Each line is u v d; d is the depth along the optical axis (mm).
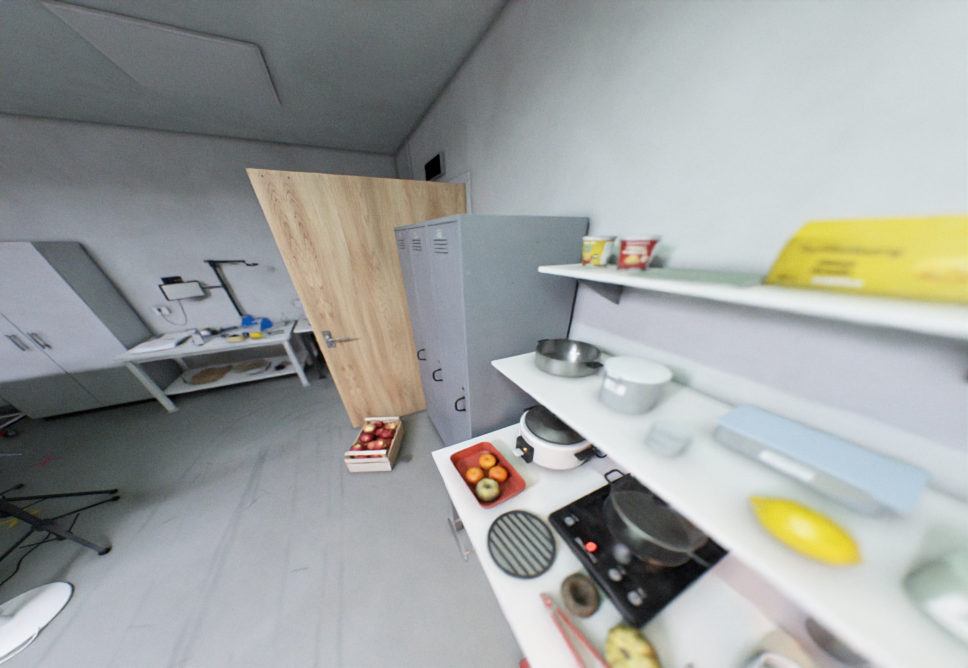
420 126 1892
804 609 586
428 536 1312
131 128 1895
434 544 1277
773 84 478
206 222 2284
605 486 829
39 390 2067
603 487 826
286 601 1083
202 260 2391
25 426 2150
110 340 2097
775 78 474
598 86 745
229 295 2539
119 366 2198
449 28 1049
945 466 430
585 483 894
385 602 1075
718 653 526
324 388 2641
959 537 372
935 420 427
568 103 839
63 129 1785
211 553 1254
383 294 1653
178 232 2243
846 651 498
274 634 992
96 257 2121
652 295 771
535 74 919
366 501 1492
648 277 554
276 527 1363
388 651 947
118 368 2201
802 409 559
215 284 2510
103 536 1333
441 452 1032
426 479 1624
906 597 312
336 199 1326
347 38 1093
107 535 1337
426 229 948
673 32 577
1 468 1749
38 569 1201
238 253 2470
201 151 2080
